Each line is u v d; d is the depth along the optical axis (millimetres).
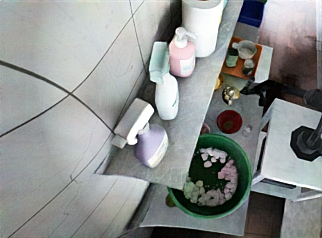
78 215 508
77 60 321
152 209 922
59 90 314
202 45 728
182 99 671
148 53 613
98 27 344
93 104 387
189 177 989
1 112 284
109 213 640
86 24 317
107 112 444
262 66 1596
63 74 310
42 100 304
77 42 312
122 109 520
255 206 1666
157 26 625
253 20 2207
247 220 1584
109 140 482
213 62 781
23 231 414
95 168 468
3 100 279
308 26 3185
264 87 1221
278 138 1295
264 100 1259
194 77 725
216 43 835
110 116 461
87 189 481
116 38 413
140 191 834
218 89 1388
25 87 285
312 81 2597
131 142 373
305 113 1449
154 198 946
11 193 352
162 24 660
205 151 1079
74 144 382
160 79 425
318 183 1203
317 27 3230
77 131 374
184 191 940
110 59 410
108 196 582
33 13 264
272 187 1659
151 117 611
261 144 1836
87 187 477
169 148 578
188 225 925
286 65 2626
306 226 1666
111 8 365
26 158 333
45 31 276
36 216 413
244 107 1367
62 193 425
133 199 782
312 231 1654
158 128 488
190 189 951
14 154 320
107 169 502
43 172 366
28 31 266
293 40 2919
